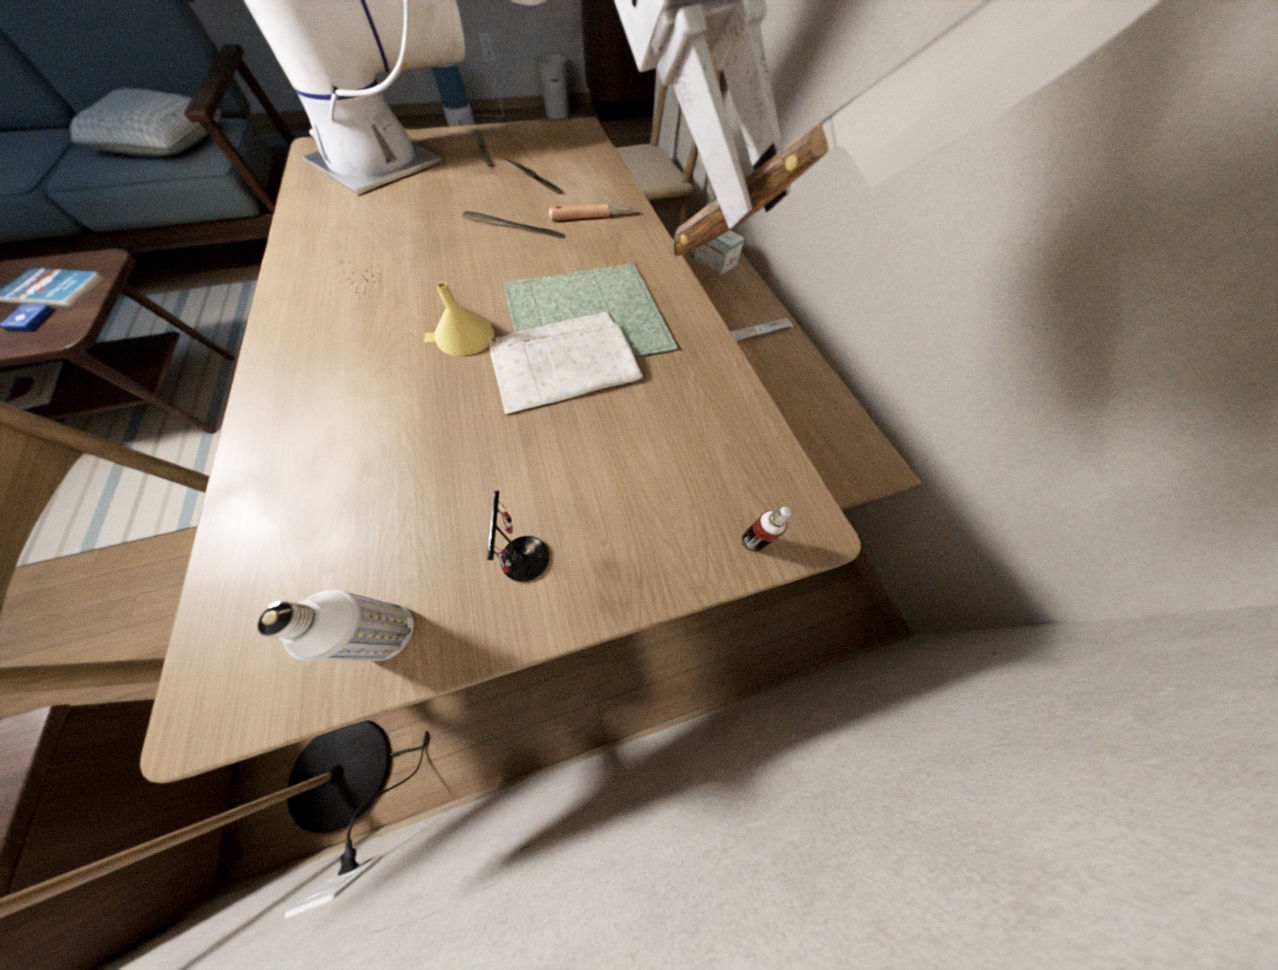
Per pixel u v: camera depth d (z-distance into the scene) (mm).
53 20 1293
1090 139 502
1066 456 611
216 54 1470
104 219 1368
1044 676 473
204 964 455
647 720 946
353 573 397
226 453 461
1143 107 456
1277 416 424
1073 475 609
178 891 649
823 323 1041
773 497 460
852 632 1066
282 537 413
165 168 1345
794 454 491
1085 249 532
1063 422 603
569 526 432
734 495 459
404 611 372
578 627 380
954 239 684
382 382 524
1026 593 721
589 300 618
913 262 765
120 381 1064
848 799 348
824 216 945
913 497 907
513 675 983
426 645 367
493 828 596
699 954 234
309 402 502
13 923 482
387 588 391
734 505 452
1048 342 596
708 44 236
